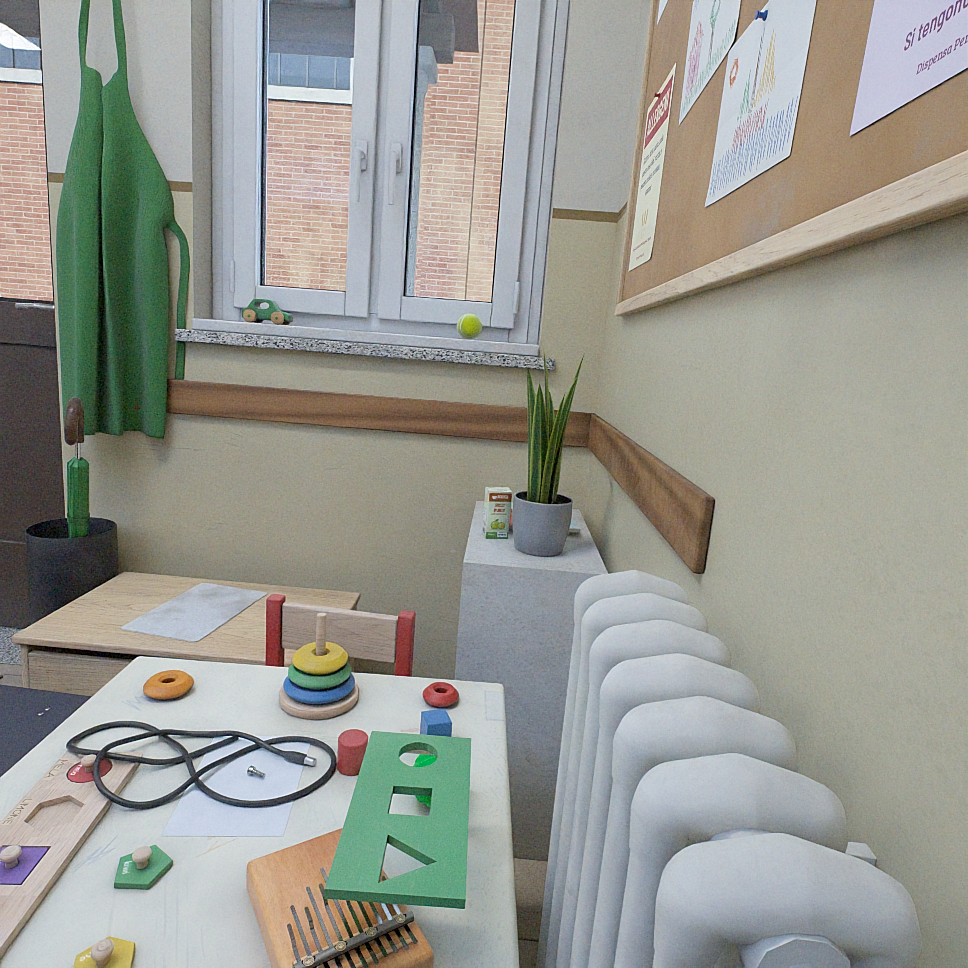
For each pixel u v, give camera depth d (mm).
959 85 340
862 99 436
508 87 1619
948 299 353
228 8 1601
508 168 1622
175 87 1554
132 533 1779
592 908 487
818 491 477
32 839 643
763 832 323
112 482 1754
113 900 595
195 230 1629
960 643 322
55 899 591
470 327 1619
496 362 1619
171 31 1530
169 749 813
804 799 328
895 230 397
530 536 1240
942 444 348
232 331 1640
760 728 389
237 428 1708
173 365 1684
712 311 765
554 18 1572
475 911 613
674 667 448
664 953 285
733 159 695
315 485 1729
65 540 1557
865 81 434
